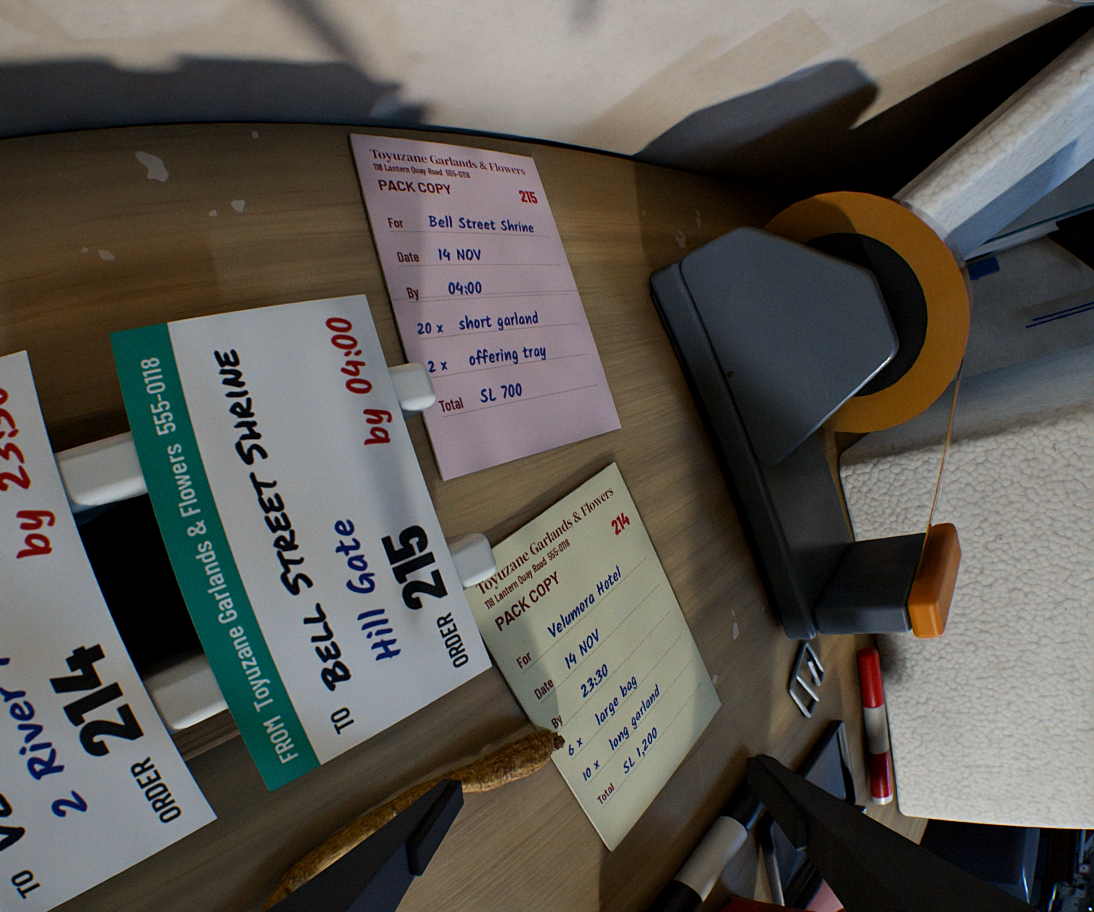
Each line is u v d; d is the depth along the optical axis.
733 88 0.245
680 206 0.318
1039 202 1.238
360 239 0.176
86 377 0.116
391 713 0.113
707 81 0.233
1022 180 0.336
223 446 0.101
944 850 1.531
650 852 0.209
